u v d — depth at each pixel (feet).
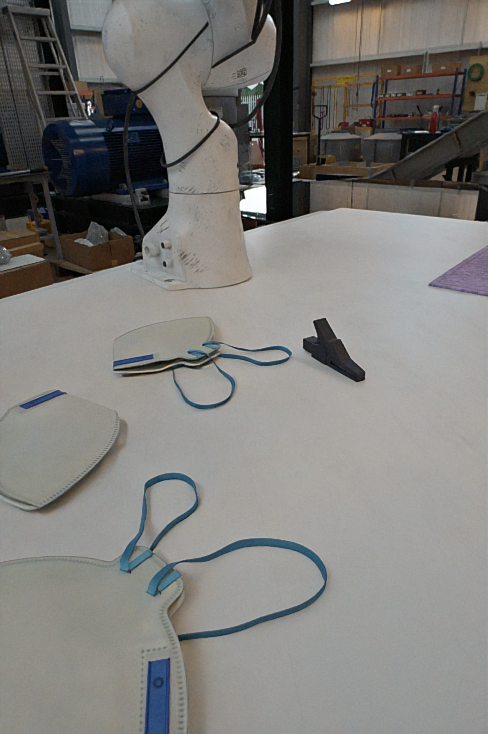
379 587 0.911
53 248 15.743
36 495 1.110
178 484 1.190
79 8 43.611
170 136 2.283
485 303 2.201
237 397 1.547
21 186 13.210
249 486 1.175
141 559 0.931
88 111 24.296
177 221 2.478
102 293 2.531
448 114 34.540
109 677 0.719
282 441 1.331
